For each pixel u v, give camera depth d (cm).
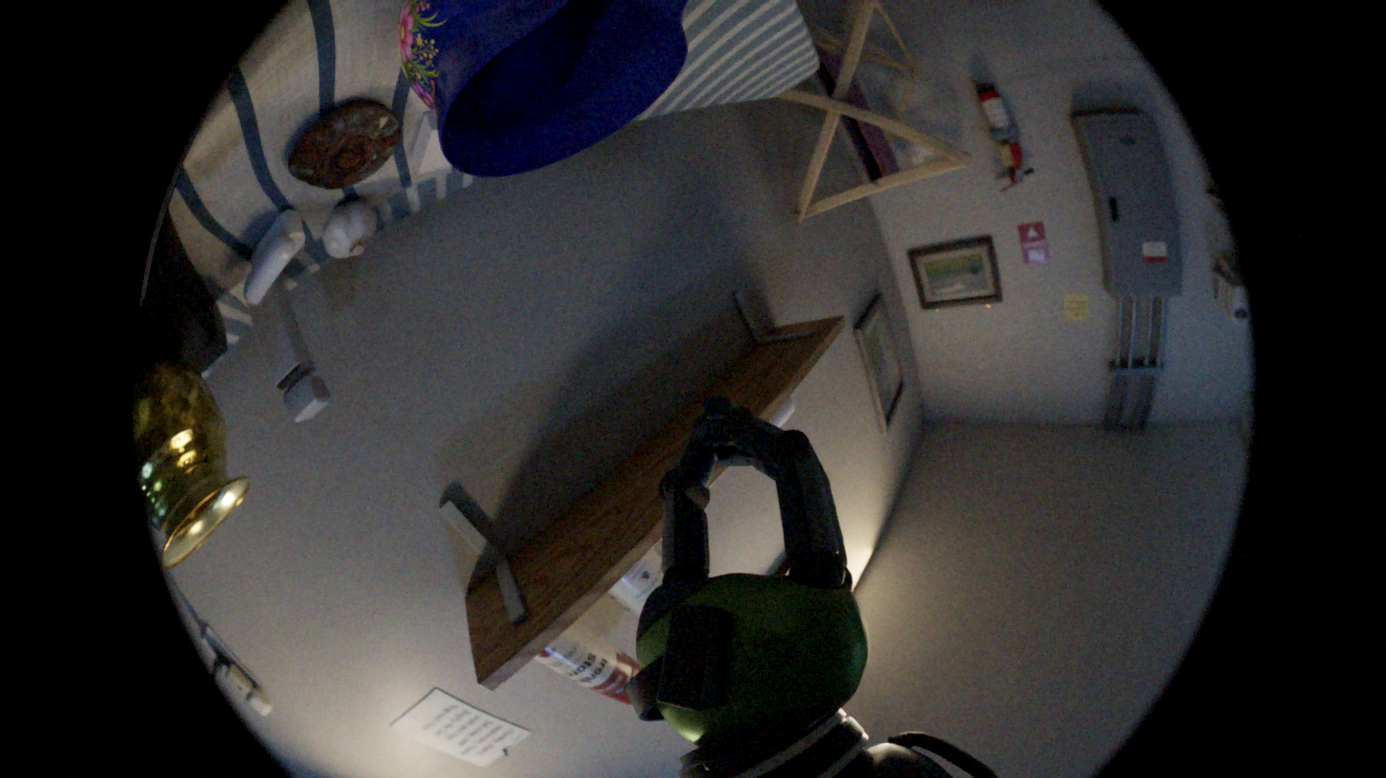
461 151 8.4
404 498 25.0
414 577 24.3
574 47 10.2
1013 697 30.7
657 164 45.6
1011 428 105.5
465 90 9.0
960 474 106.6
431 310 27.5
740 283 56.5
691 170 50.0
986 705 34.5
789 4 14.8
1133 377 50.3
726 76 27.0
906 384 120.4
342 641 15.7
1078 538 50.7
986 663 45.2
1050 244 63.5
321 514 18.2
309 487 17.6
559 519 35.3
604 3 8.1
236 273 6.4
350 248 14.5
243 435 11.8
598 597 23.6
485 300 31.3
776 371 44.0
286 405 12.0
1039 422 95.9
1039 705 22.5
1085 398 73.4
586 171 38.3
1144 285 32.6
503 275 32.5
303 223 10.7
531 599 24.1
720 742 5.7
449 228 28.0
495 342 32.2
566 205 36.8
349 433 21.5
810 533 9.7
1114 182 27.5
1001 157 60.8
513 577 27.7
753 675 6.9
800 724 5.6
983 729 28.9
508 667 17.9
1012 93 42.3
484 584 28.6
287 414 16.4
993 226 77.6
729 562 53.9
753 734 5.5
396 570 23.1
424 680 21.4
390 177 15.3
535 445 34.9
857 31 29.5
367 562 21.0
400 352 25.5
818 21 66.5
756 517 58.4
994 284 87.4
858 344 86.9
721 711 6.4
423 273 26.6
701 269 50.9
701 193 51.3
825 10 61.3
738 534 55.3
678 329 47.9
